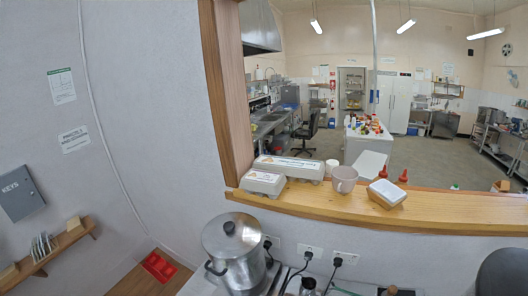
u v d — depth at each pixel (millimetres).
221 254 477
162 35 590
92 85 1110
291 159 747
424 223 403
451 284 431
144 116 846
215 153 701
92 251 1158
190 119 691
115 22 695
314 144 4634
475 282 104
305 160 726
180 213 1086
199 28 513
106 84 961
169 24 555
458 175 2369
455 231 363
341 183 555
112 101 990
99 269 1185
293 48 5531
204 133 685
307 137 3764
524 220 222
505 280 78
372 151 2242
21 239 591
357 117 3342
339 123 6289
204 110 640
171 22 548
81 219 1082
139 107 840
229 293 622
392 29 3927
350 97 8398
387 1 3393
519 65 1591
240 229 557
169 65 632
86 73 1072
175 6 512
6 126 543
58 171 941
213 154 708
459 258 388
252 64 3798
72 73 965
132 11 610
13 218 538
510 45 1695
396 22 3776
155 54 644
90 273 1086
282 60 5469
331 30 4770
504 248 111
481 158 2653
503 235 266
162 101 731
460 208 386
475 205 368
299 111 6358
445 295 460
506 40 1783
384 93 4252
